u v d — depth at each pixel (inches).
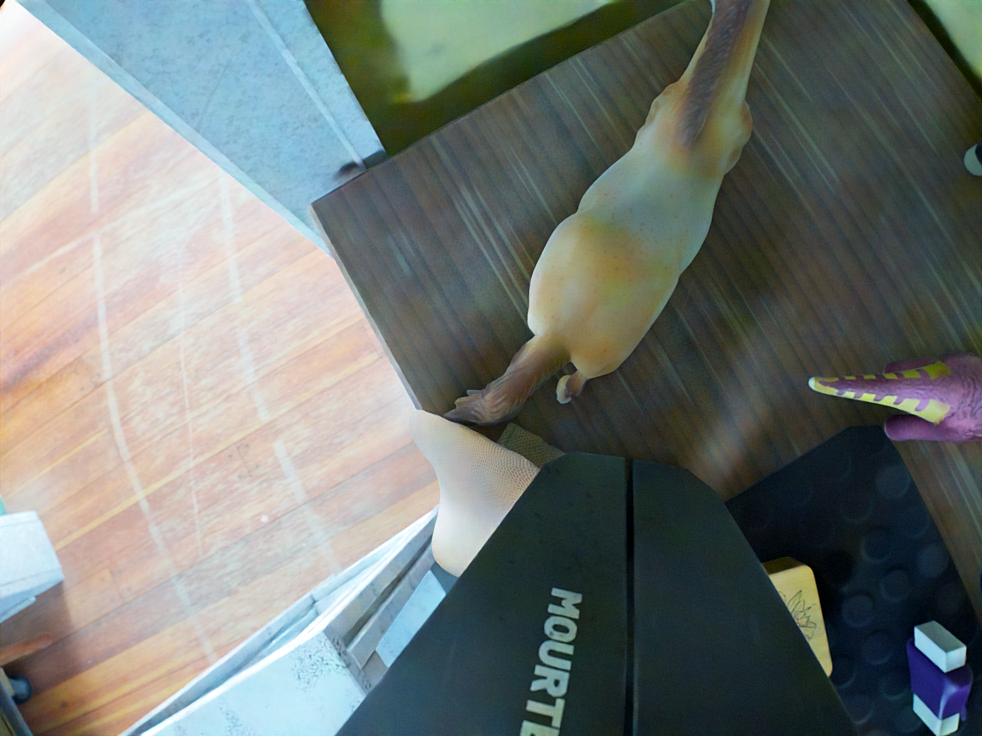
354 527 41.33
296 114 10.64
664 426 11.85
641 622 2.86
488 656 2.69
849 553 11.19
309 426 42.15
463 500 9.66
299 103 10.40
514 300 12.28
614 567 3.15
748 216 12.07
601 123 12.46
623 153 12.37
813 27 12.30
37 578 39.94
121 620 42.04
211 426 42.70
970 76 12.55
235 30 8.03
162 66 7.86
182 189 44.47
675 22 12.53
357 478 41.60
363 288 12.54
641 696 2.52
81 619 42.29
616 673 2.62
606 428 11.93
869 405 11.57
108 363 43.76
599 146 12.42
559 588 3.03
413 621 30.82
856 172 11.97
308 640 12.98
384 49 11.15
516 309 12.26
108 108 45.76
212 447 42.56
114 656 41.86
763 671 2.63
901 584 11.05
